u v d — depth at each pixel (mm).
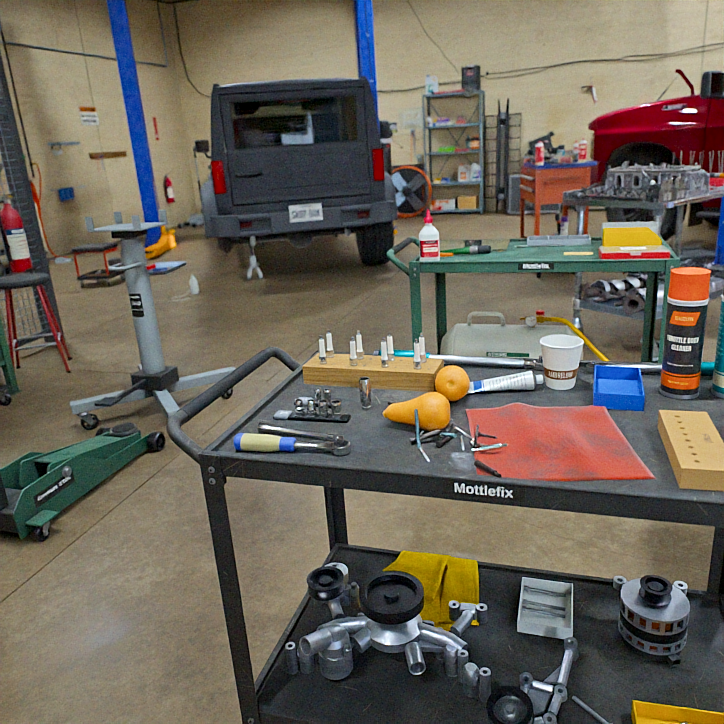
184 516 2399
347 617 1384
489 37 10262
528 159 6293
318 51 11123
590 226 8595
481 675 1215
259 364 1446
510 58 10269
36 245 4620
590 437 1055
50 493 2382
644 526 2148
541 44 10076
